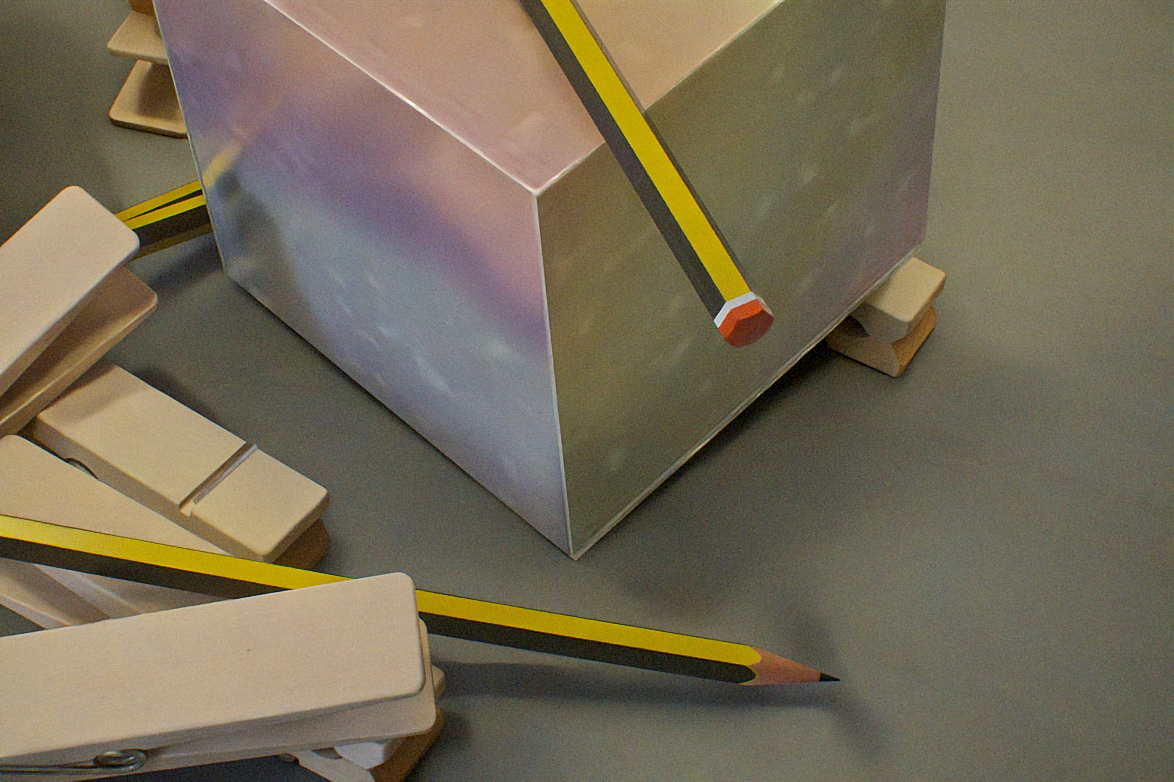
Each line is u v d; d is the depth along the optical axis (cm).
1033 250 51.3
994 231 51.7
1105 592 43.3
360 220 39.9
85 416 41.4
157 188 49.7
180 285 47.3
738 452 45.2
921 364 47.9
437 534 42.7
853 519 44.1
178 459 41.0
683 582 42.4
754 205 39.8
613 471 41.6
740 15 36.4
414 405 43.6
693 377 41.9
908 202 44.7
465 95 35.6
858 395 46.9
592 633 39.1
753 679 39.8
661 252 38.2
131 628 35.9
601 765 38.9
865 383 47.2
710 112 36.8
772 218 40.6
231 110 41.3
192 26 40.2
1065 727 40.6
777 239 41.3
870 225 44.0
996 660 41.7
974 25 58.4
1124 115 56.0
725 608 42.0
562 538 42.2
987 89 56.2
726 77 36.6
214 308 46.8
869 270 45.1
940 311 49.3
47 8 54.6
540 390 38.7
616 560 42.6
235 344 46.1
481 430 41.8
